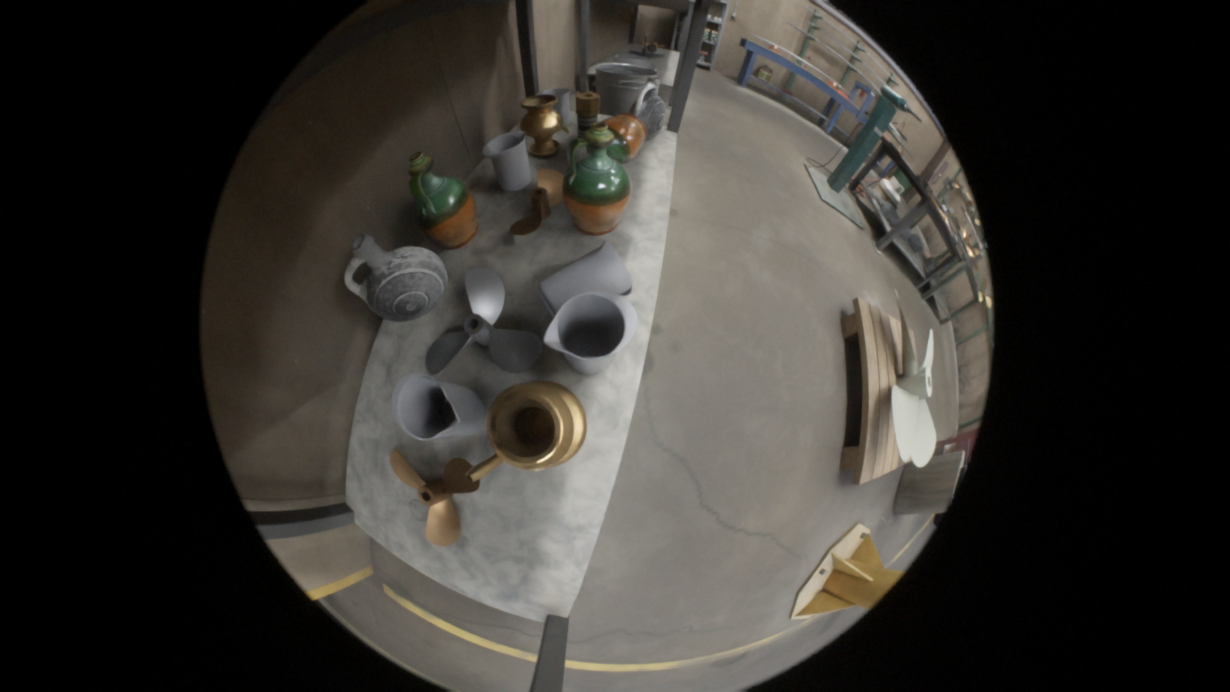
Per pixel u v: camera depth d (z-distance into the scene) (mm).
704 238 863
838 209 1045
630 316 382
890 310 826
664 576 474
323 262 327
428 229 487
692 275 805
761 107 1632
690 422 646
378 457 409
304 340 301
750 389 679
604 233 616
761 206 963
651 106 630
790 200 1014
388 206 480
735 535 515
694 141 1125
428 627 272
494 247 607
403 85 302
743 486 575
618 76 754
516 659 265
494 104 699
